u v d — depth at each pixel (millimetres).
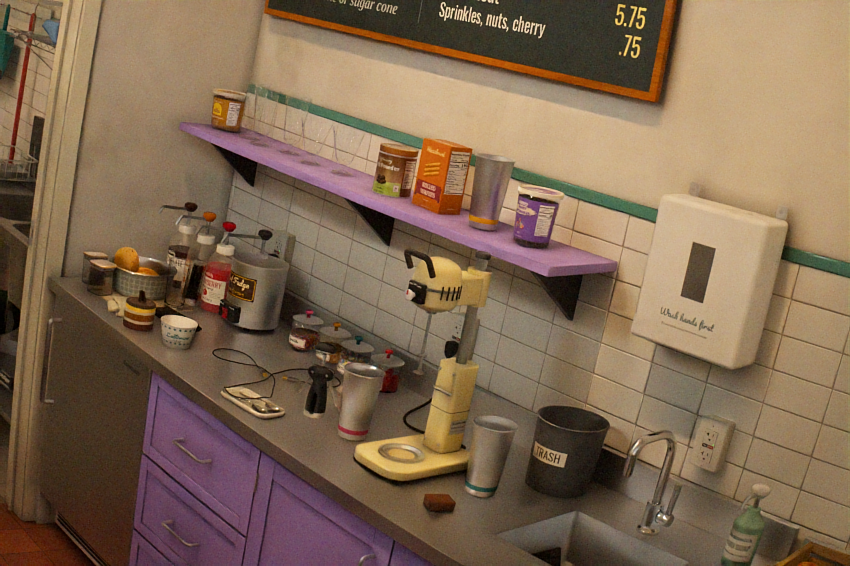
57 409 3258
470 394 2475
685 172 2484
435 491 2298
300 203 3469
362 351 2960
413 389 2954
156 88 3528
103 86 3405
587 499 2356
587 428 2479
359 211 3040
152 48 3502
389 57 3270
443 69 3102
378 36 3253
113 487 2964
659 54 2534
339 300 3277
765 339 2250
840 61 2233
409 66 3203
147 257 3571
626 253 2561
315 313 3296
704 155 2454
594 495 2384
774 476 2161
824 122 2241
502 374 2779
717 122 2441
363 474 2331
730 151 2405
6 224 3800
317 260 3374
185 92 3599
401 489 2282
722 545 2146
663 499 2321
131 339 2928
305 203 3451
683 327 2280
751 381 2255
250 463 2488
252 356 3004
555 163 2769
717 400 2309
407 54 3216
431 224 2674
